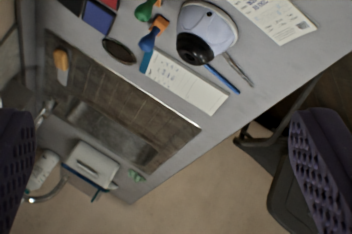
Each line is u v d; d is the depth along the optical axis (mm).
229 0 897
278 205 2117
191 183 3023
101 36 1282
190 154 1671
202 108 1306
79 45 1398
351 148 123
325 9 796
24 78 1710
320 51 888
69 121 2082
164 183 2985
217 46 943
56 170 2860
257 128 3215
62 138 2398
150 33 1060
